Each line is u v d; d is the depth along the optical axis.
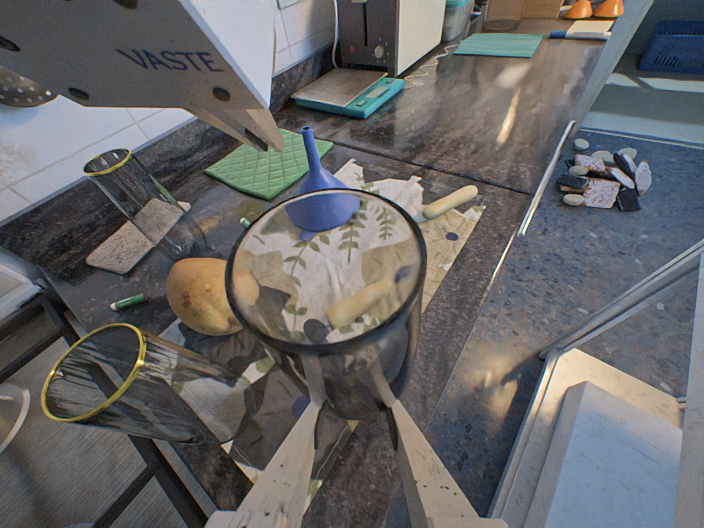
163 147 0.485
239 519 0.067
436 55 0.742
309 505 0.202
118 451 0.286
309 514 0.199
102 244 0.411
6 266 0.401
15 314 0.388
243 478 0.217
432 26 0.698
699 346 0.405
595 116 2.040
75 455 0.288
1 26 0.076
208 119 0.156
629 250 1.308
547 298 1.212
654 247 1.301
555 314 1.164
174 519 0.246
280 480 0.086
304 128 0.305
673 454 0.665
